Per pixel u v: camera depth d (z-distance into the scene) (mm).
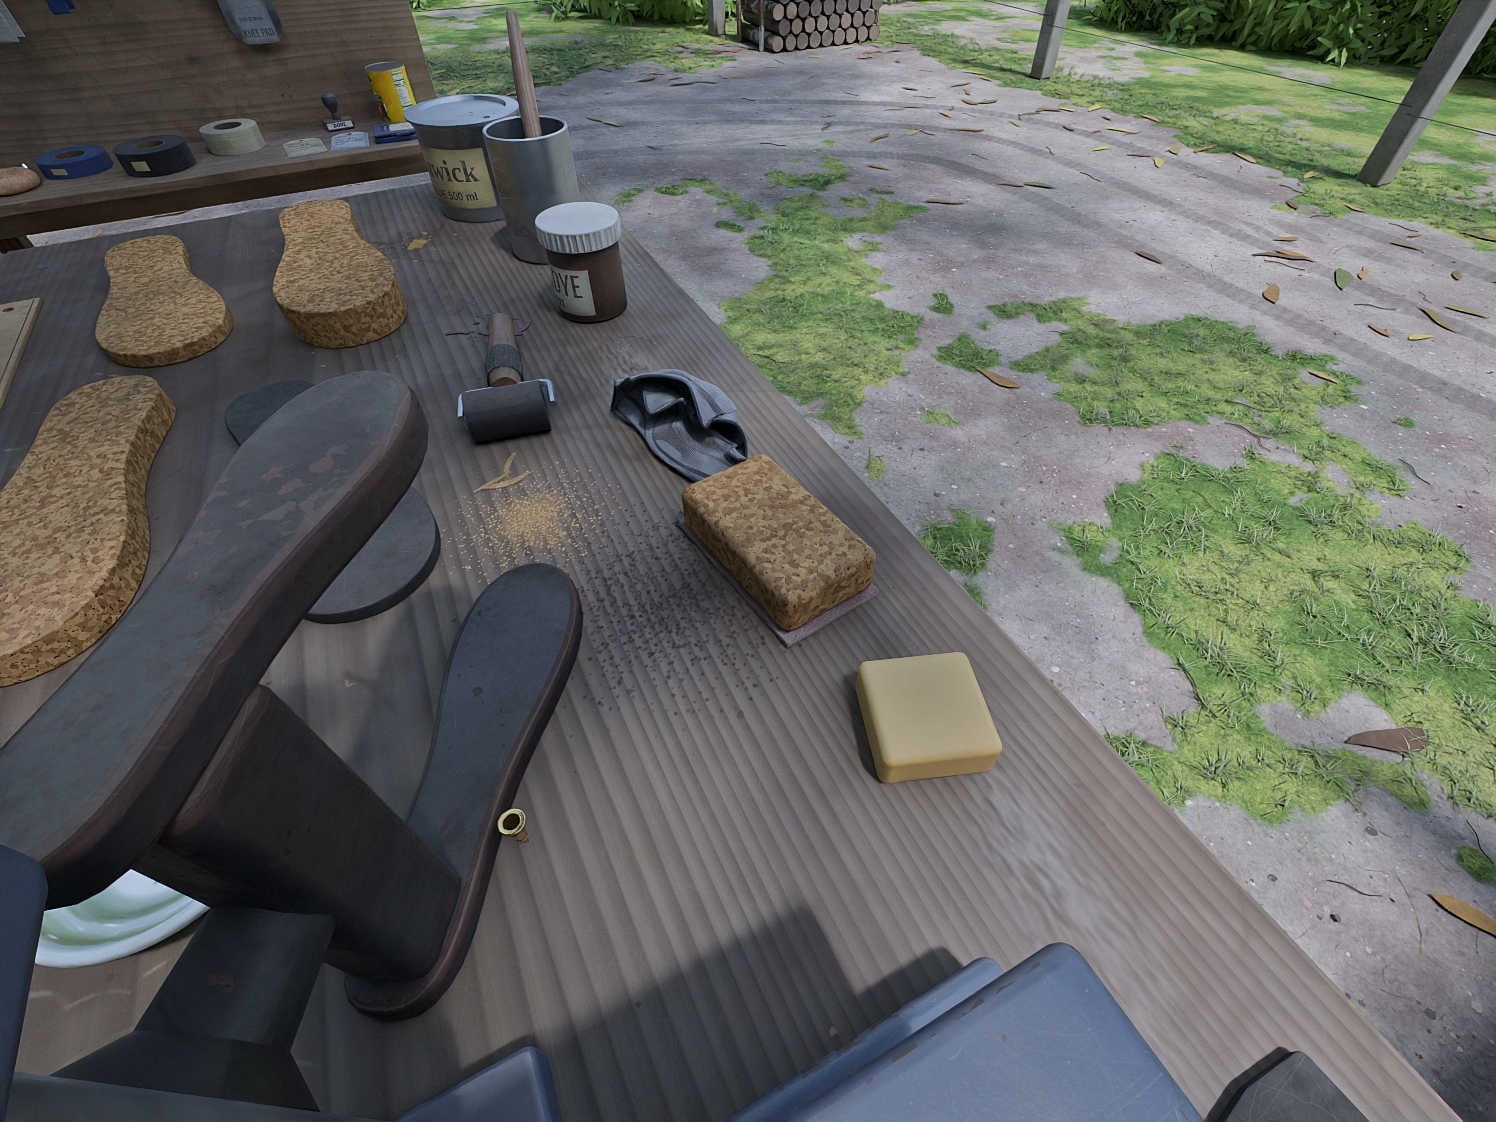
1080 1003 115
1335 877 995
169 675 129
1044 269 2341
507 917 249
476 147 635
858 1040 200
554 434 445
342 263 553
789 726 300
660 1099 213
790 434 443
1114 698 1200
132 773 117
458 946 231
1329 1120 204
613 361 505
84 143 1311
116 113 1303
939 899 252
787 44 4527
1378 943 936
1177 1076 216
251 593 144
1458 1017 878
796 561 324
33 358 514
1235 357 1952
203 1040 142
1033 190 2839
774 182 2925
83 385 489
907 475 1611
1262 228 2559
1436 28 4122
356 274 539
